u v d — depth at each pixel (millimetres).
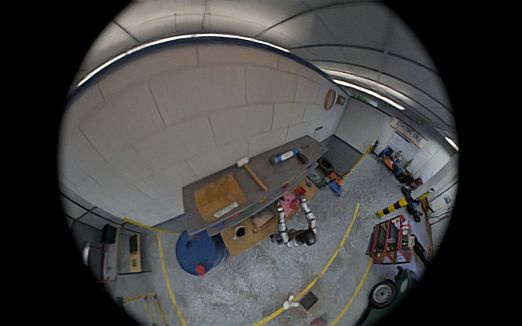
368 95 2800
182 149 410
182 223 794
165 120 280
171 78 200
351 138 1743
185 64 197
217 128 467
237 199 414
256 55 304
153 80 159
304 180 1394
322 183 1503
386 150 2555
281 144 926
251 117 545
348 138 1817
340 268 759
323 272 805
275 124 699
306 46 1524
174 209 603
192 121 365
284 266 1019
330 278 678
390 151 2337
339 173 2356
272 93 505
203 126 414
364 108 1189
